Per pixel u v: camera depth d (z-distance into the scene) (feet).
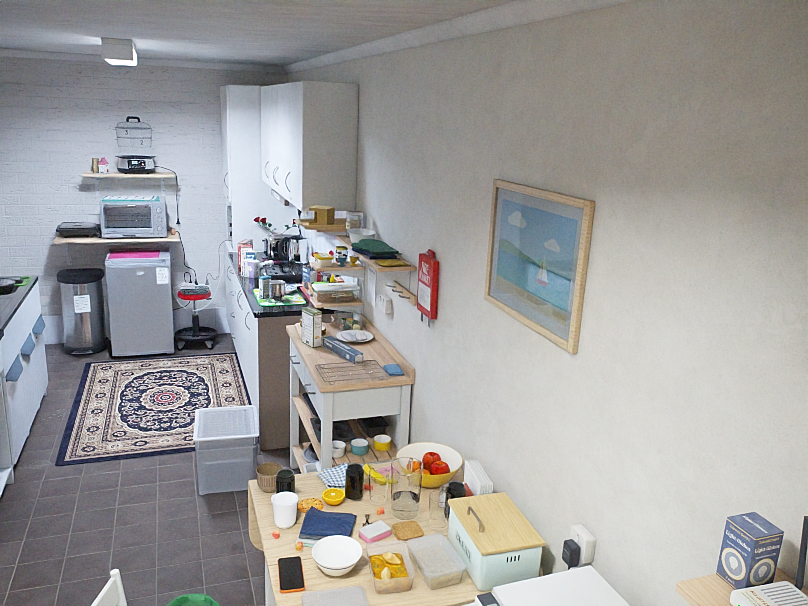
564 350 6.336
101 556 10.422
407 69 9.998
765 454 4.220
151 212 18.092
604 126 5.602
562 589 5.318
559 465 6.516
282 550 6.863
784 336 4.048
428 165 9.383
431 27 8.606
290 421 12.982
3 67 17.108
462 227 8.399
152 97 18.385
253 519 8.290
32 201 18.127
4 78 17.178
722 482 4.566
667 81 4.881
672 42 4.815
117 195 18.763
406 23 8.574
